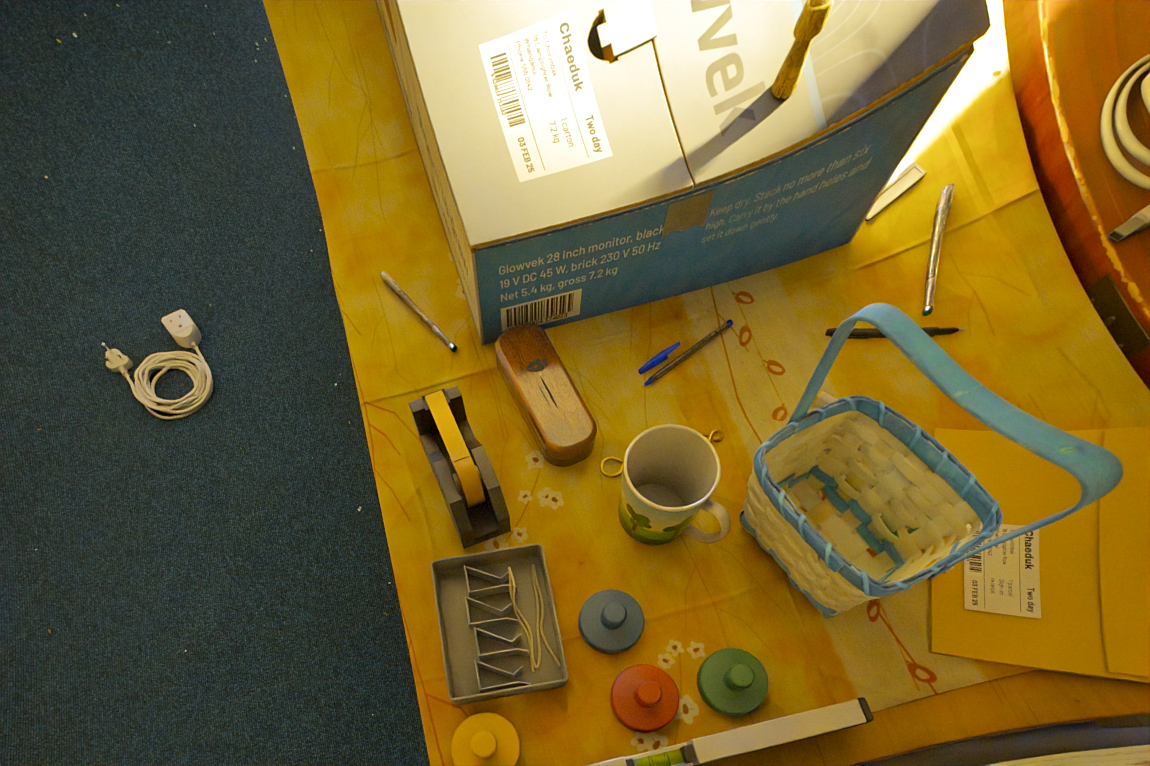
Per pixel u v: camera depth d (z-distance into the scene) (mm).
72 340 1659
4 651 1428
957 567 647
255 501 1526
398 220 799
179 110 1847
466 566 640
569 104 657
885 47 649
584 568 661
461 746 592
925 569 525
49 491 1540
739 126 643
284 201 1786
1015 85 816
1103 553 644
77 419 1596
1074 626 627
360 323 754
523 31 678
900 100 650
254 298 1698
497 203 628
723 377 725
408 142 831
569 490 687
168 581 1470
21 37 1861
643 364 732
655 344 740
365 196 809
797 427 579
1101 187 753
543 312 722
